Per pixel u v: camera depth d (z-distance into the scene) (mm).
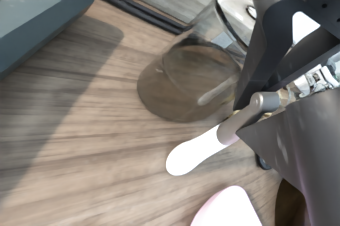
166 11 133
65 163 52
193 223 69
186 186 80
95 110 66
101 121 66
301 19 539
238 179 107
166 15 134
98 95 70
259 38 51
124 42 92
